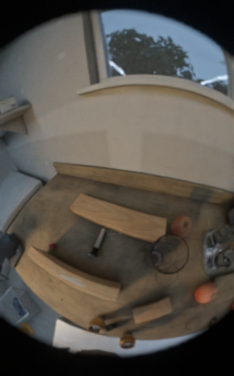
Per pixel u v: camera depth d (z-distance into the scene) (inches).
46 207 17.16
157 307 3.83
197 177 12.94
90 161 19.65
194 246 9.04
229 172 8.93
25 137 21.80
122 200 17.12
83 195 16.84
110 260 10.09
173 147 11.89
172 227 10.76
